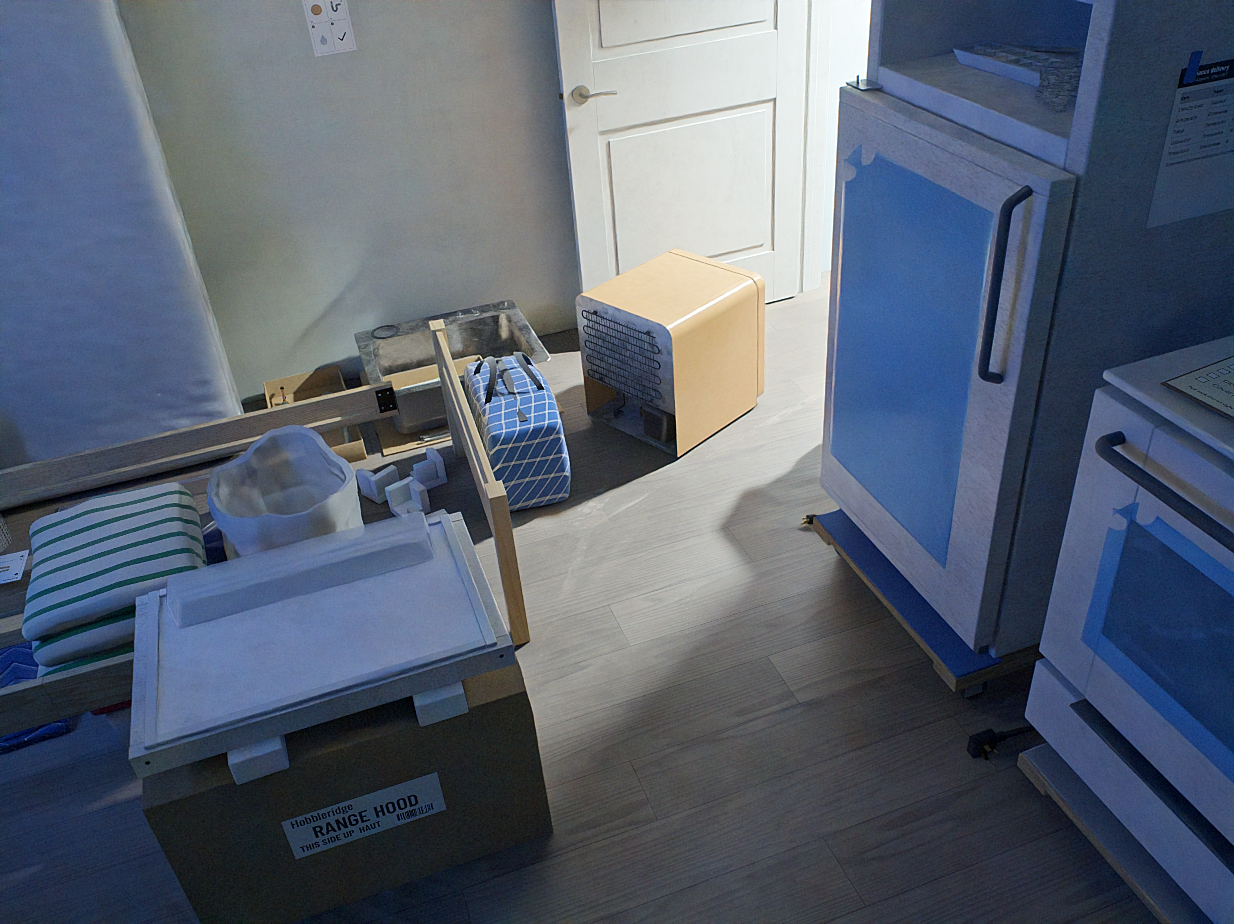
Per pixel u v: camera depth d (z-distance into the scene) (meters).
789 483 3.356
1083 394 2.059
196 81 3.414
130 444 3.203
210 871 2.037
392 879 2.232
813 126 4.092
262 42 3.420
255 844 2.041
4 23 2.951
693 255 3.671
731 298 3.408
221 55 3.399
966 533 2.279
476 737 2.095
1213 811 1.763
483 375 3.375
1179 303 2.017
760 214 4.177
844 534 2.896
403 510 3.340
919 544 2.486
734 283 3.453
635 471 3.474
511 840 2.299
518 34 3.681
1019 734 2.439
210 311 3.568
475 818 2.221
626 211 3.950
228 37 3.379
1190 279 1.993
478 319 4.037
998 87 2.070
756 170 4.068
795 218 4.245
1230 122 1.822
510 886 2.232
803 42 3.864
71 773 2.578
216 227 3.673
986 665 2.459
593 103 3.684
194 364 3.505
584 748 2.526
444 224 3.948
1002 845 2.227
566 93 3.630
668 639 2.812
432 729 2.042
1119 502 1.793
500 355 4.062
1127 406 1.728
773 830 2.298
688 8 3.641
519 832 2.294
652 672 2.716
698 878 2.215
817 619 2.833
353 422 3.395
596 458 3.555
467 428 2.908
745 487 3.355
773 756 2.465
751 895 2.173
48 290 3.268
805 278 4.453
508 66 3.726
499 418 3.192
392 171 3.779
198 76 3.408
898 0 2.205
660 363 3.342
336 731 2.021
